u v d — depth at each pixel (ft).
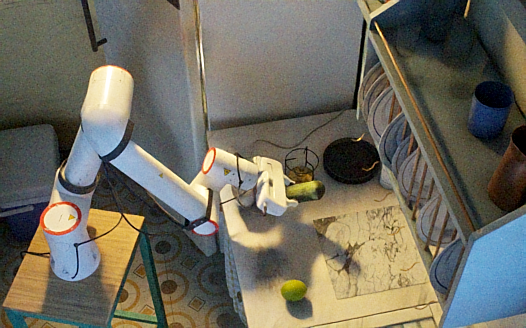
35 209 10.144
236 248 7.188
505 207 4.542
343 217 7.417
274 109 8.327
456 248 4.968
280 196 6.917
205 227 6.784
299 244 7.217
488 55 5.522
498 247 4.413
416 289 6.894
